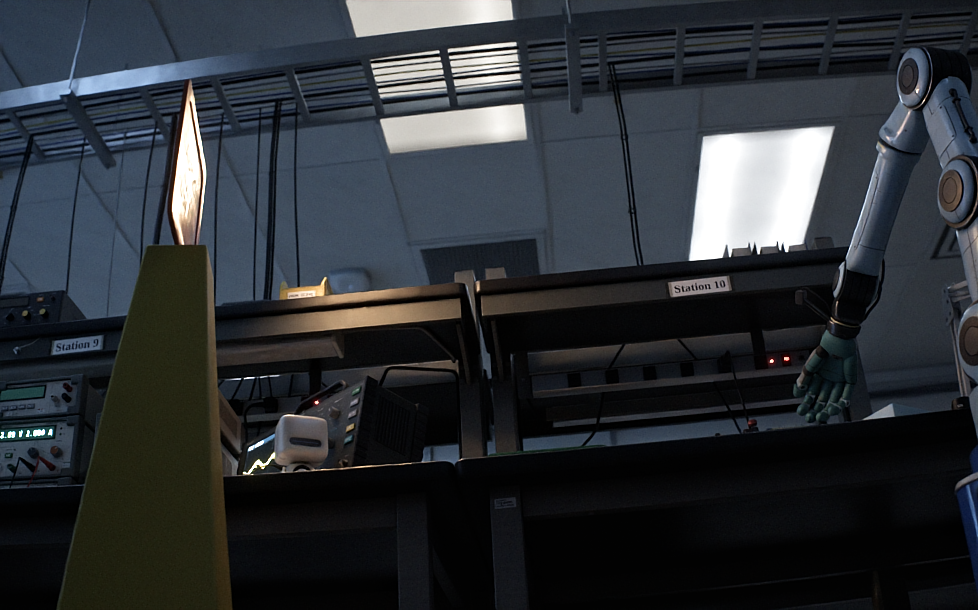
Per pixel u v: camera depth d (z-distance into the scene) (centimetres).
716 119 403.8
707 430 610.5
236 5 338.4
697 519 194.2
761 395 264.8
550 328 252.2
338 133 400.8
